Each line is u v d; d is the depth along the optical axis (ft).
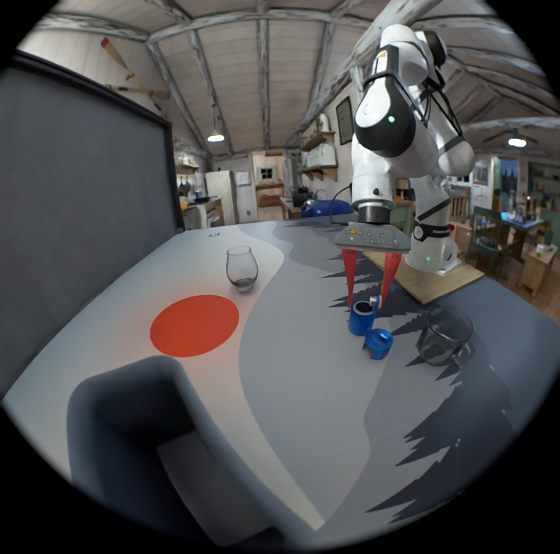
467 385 0.409
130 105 1.940
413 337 0.852
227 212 14.810
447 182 14.515
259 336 1.100
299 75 8.286
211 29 4.861
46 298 0.836
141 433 0.348
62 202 1.161
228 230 3.838
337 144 5.507
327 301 1.374
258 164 26.199
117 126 1.911
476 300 0.905
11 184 0.492
